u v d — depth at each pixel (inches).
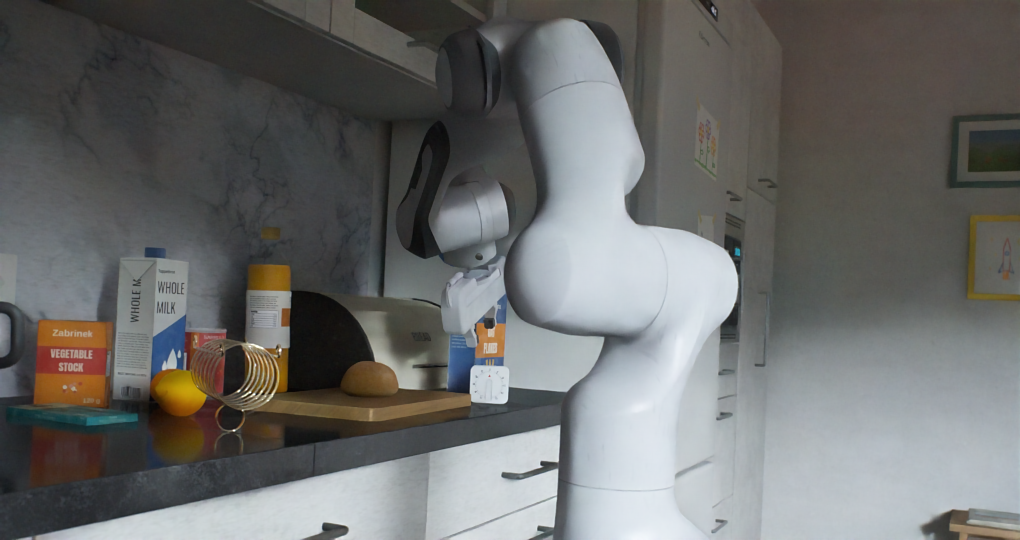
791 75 144.64
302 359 70.09
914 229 136.52
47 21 56.87
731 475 121.47
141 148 63.58
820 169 142.36
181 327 58.36
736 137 116.95
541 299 32.33
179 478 35.49
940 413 134.27
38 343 51.73
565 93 36.64
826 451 140.66
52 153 57.51
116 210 61.93
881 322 138.00
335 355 68.71
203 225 68.92
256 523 41.79
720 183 96.18
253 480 39.16
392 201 88.64
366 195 87.07
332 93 77.23
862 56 140.34
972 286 132.40
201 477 36.50
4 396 55.26
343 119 83.51
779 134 145.12
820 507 140.76
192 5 55.88
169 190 65.91
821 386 141.27
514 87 39.00
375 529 50.21
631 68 79.02
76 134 58.98
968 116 133.23
